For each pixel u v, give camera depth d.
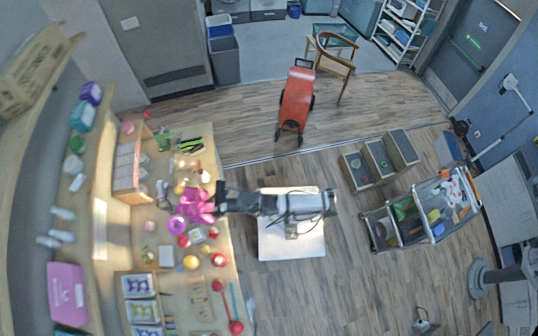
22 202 0.362
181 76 2.307
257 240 1.763
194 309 0.836
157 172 1.226
